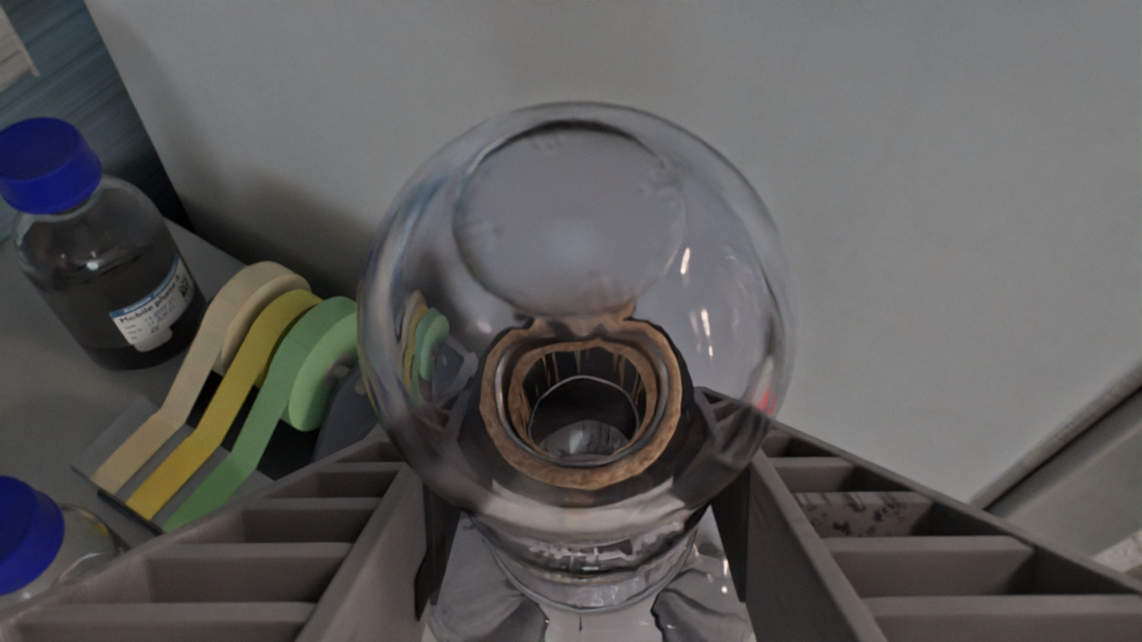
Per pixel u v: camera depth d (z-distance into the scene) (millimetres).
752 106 329
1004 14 255
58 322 615
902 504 101
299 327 503
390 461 129
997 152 289
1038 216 298
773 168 346
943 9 264
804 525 94
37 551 398
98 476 496
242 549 91
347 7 416
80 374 594
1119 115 259
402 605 102
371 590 88
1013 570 89
